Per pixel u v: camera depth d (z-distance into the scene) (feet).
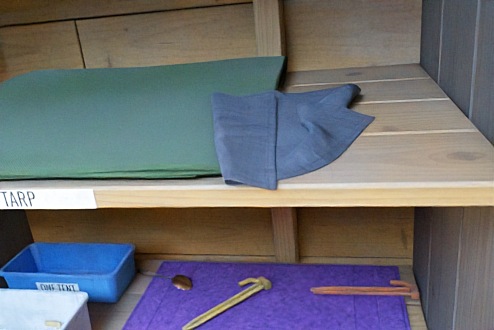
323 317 2.641
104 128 1.867
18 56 3.321
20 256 3.227
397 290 2.739
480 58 1.462
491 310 1.413
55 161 1.492
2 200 1.412
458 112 1.664
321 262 3.490
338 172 1.267
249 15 2.921
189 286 3.019
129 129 1.813
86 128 1.895
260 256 3.578
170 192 1.295
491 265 1.403
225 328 2.635
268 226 3.458
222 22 2.967
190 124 1.769
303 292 2.869
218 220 3.519
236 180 1.198
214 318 2.723
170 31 3.051
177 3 2.976
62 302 2.651
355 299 2.759
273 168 1.311
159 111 2.039
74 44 3.208
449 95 1.889
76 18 3.145
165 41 3.082
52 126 1.980
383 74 2.391
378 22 2.797
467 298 1.687
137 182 1.343
